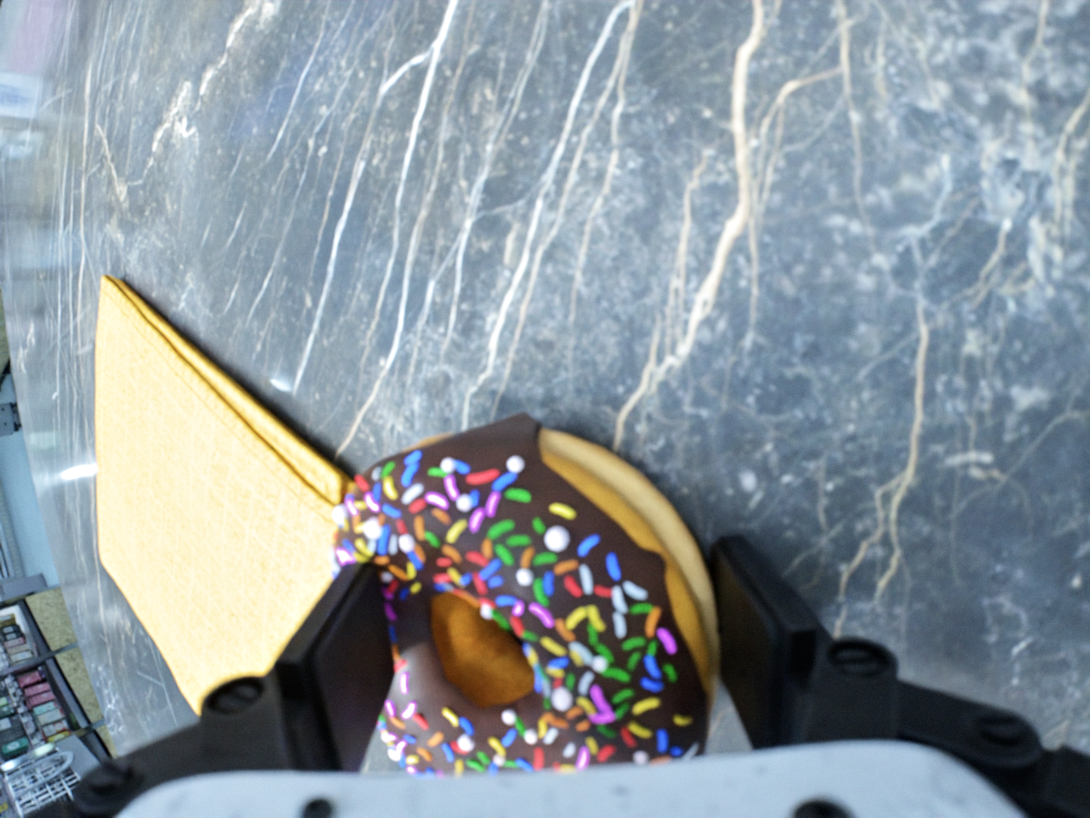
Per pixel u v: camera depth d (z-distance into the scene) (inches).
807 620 3.36
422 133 6.36
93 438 15.39
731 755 5.29
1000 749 2.38
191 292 10.14
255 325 8.92
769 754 2.18
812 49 4.02
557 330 5.73
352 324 7.50
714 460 5.02
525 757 4.54
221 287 9.43
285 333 8.44
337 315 7.66
